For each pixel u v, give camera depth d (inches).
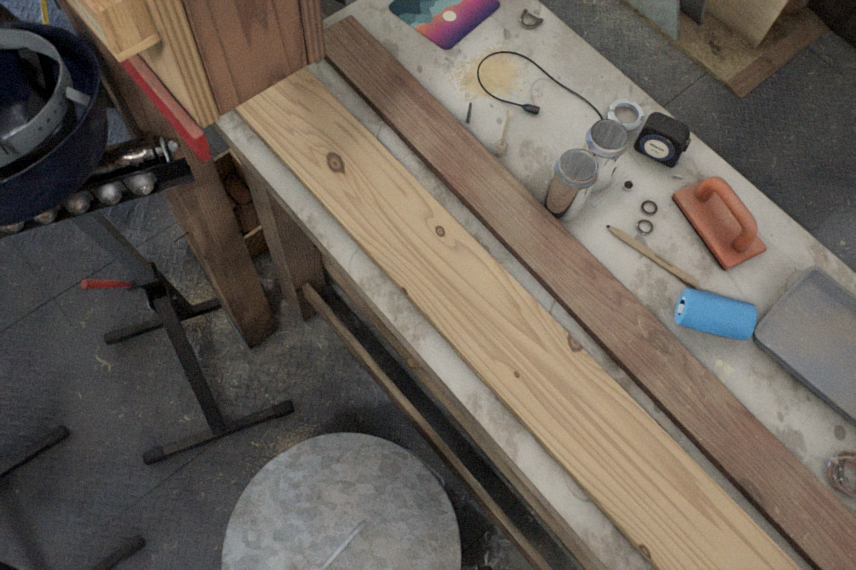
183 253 80.08
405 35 50.70
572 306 41.86
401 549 49.03
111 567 65.79
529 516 70.36
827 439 40.15
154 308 62.90
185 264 79.54
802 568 37.20
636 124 47.99
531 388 39.65
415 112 47.04
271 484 50.86
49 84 37.92
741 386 41.17
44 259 78.86
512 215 44.19
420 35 50.78
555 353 40.59
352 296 68.24
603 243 44.58
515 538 60.63
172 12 18.90
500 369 40.01
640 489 37.69
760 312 43.20
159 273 61.90
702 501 37.61
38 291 77.27
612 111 48.33
